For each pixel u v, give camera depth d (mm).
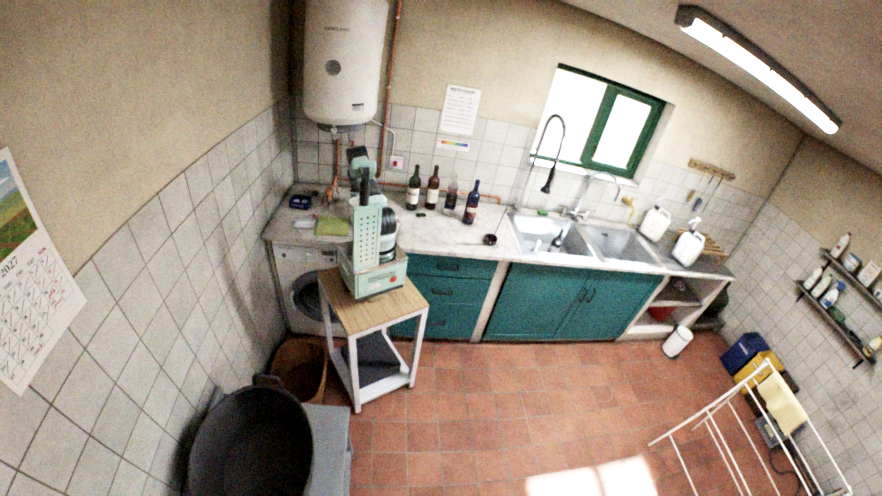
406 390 2022
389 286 1457
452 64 1724
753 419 2216
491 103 1898
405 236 1819
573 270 2038
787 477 1743
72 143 405
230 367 1258
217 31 840
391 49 1628
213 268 1103
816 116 1001
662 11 977
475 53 1696
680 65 1791
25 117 281
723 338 3047
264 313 1698
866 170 1609
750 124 2093
